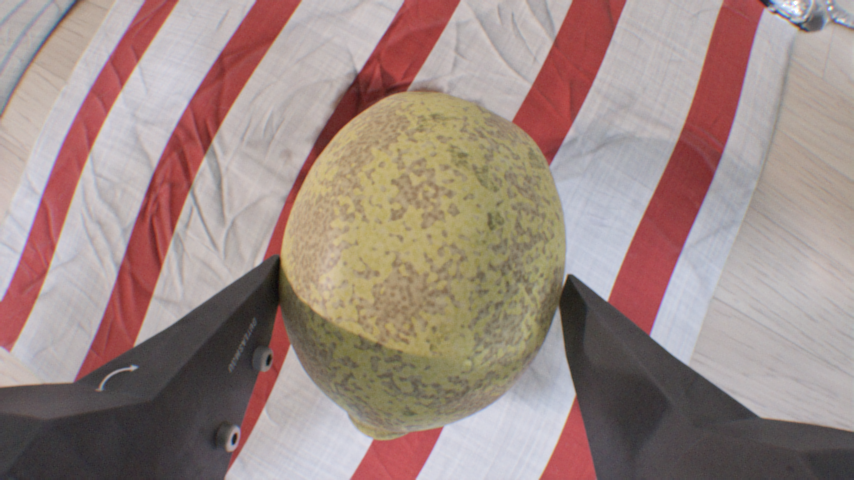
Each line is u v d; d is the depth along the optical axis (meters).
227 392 0.085
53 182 0.166
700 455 0.060
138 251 0.162
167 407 0.064
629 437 0.081
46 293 0.160
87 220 0.164
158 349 0.071
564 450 0.149
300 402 0.153
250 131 0.166
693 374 0.077
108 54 0.173
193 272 0.160
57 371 0.155
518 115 0.164
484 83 0.166
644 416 0.077
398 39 0.169
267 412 0.152
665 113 0.163
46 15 0.176
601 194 0.160
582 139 0.163
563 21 0.169
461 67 0.167
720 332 0.153
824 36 0.168
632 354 0.083
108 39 0.174
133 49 0.173
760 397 0.149
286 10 0.173
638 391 0.079
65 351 0.156
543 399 0.152
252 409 0.153
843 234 0.156
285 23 0.172
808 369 0.150
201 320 0.081
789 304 0.153
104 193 0.165
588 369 0.099
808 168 0.160
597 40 0.167
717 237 0.156
